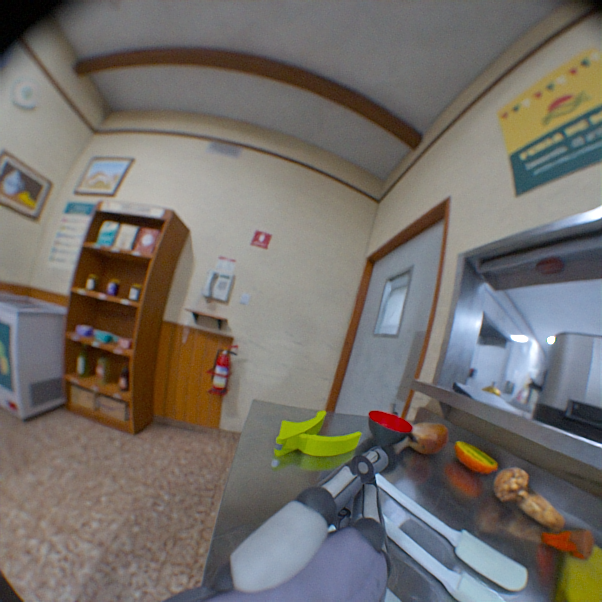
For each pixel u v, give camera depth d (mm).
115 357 976
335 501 57
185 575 349
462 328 566
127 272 914
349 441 294
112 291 766
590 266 210
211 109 735
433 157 712
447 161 602
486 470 253
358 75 489
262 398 1442
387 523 148
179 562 385
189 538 503
